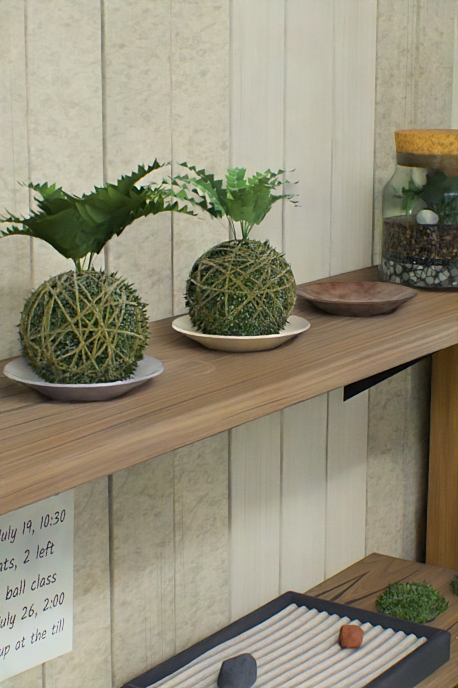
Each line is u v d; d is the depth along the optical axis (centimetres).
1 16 104.3
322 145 143.6
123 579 124.8
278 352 110.6
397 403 164.1
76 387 92.8
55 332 93.4
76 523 118.7
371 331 118.7
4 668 112.9
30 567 114.1
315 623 137.3
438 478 164.5
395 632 135.4
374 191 153.9
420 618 142.1
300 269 143.0
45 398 96.2
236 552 139.6
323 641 133.4
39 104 109.0
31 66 107.8
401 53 155.0
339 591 150.5
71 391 93.6
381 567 157.4
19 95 106.9
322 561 153.8
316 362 107.2
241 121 131.5
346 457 155.6
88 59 113.0
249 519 140.8
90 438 86.5
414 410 167.3
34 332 95.3
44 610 116.1
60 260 113.1
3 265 107.7
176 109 123.3
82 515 119.2
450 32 163.4
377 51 150.8
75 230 93.6
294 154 139.5
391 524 166.5
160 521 128.3
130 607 126.1
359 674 125.9
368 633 134.5
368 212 153.1
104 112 115.6
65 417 91.4
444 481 164.1
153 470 126.5
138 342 95.7
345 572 155.9
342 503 156.1
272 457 142.9
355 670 127.1
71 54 111.3
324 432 150.8
